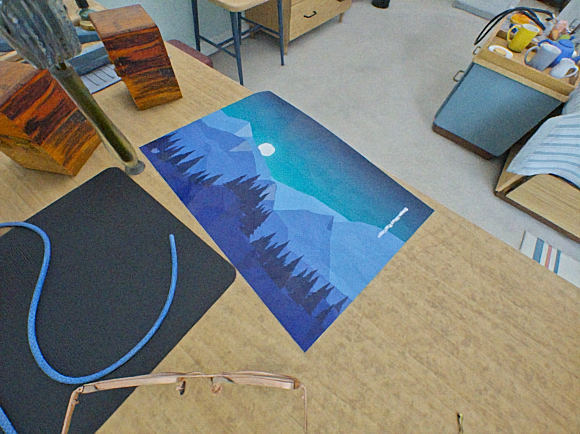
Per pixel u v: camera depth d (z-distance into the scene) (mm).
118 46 254
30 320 187
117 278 212
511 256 256
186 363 186
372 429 175
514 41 1137
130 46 260
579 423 186
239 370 187
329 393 184
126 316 198
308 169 291
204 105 333
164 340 192
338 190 279
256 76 1644
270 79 1639
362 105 1580
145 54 273
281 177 282
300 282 224
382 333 208
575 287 244
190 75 364
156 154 284
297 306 213
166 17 1372
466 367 200
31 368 175
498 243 262
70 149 250
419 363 199
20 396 166
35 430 159
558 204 1085
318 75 1708
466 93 1248
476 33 2289
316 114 1498
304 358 195
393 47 2002
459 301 227
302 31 1737
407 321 215
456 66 1938
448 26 2309
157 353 187
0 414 158
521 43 1122
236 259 230
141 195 254
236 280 221
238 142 303
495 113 1227
